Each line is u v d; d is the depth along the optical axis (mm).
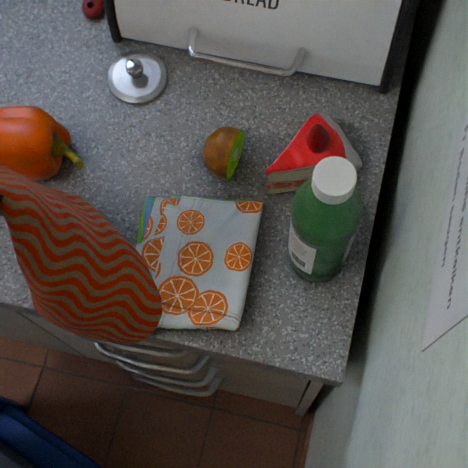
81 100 788
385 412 505
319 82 784
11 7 830
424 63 782
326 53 744
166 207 732
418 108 736
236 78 790
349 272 713
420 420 377
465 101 457
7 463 1294
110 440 1543
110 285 645
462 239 365
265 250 724
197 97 784
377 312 694
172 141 768
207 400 1562
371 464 521
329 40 730
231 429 1540
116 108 783
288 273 715
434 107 607
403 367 468
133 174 757
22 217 543
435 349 377
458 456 288
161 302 689
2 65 806
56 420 1561
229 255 699
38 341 1377
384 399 523
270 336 695
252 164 756
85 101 788
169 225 724
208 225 718
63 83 796
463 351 315
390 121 766
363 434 603
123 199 748
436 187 495
